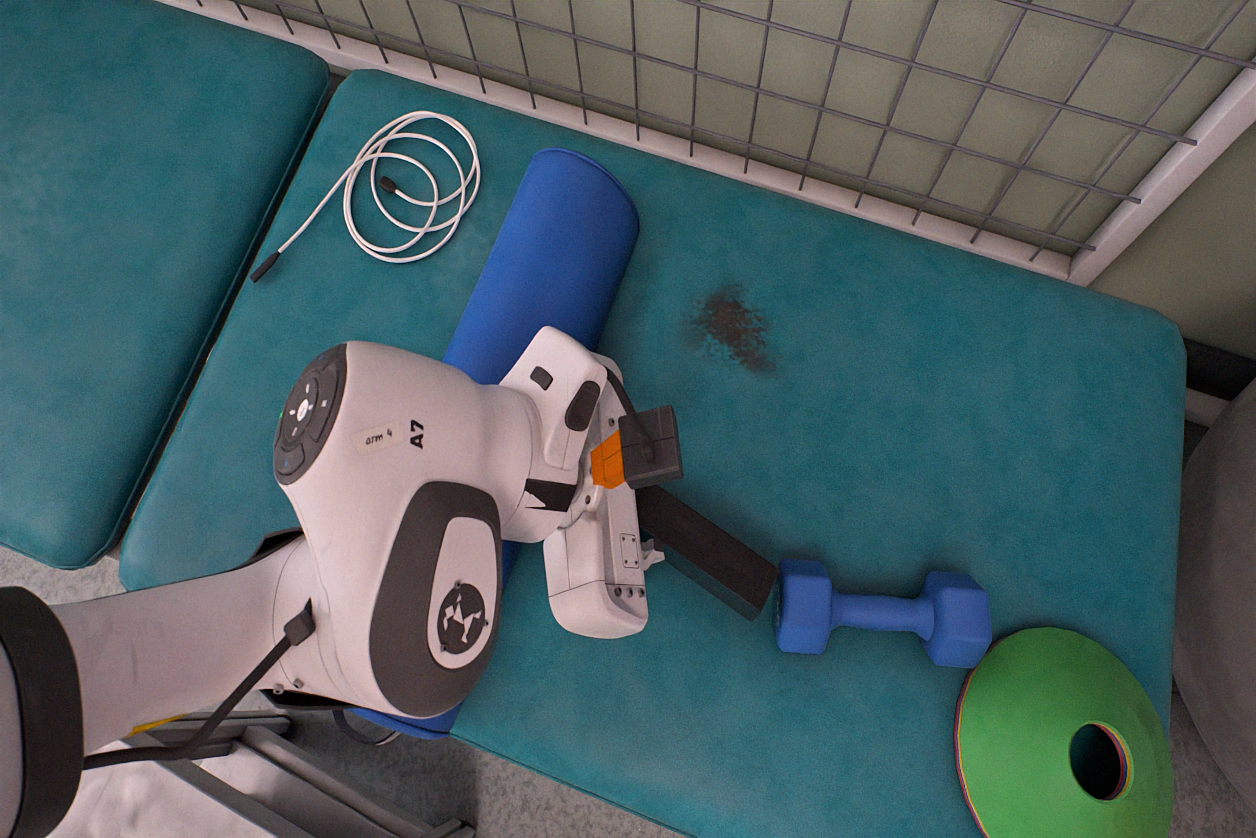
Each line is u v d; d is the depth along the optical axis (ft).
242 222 2.543
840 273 2.385
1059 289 2.380
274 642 1.287
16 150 2.572
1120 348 2.294
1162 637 2.053
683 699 2.001
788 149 3.585
